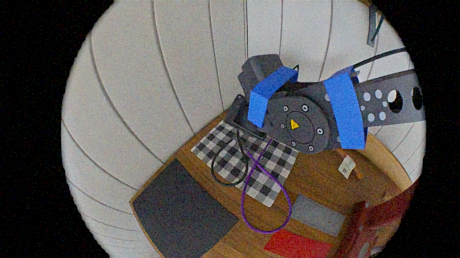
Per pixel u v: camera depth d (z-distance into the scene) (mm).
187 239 151
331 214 167
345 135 62
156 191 219
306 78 298
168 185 235
